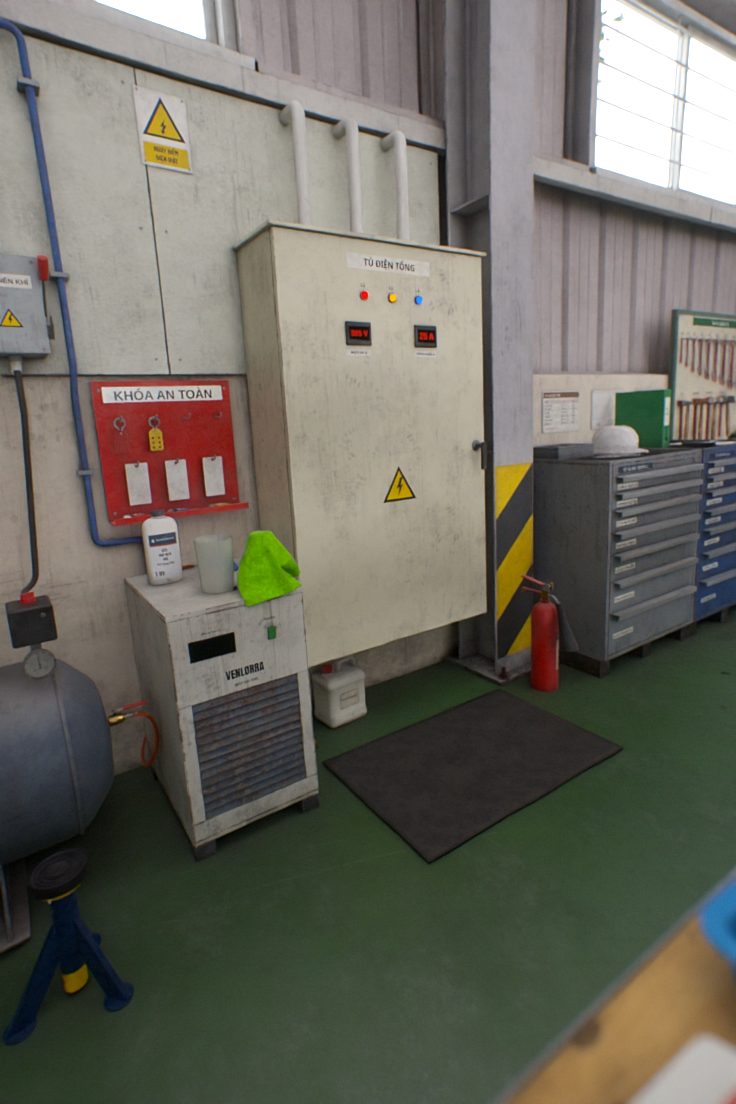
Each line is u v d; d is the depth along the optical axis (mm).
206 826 1631
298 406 1914
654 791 1838
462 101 2429
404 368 2133
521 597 2683
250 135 2003
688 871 1523
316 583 2043
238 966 1316
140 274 1865
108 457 1890
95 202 1769
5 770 1334
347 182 2232
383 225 2346
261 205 2056
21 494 1786
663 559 2750
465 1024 1172
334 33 2331
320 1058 1125
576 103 3108
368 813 1800
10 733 1365
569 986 1238
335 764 2051
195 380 2015
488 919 1404
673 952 413
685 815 1727
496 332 2380
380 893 1495
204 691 1575
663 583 2778
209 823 1635
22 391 1682
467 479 2382
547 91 3008
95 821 1827
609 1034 363
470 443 2365
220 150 1954
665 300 3842
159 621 1549
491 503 2686
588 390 3261
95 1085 1107
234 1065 1122
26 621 1417
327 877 1555
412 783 1922
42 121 1672
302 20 2248
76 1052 1164
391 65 2487
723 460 2901
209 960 1335
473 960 1303
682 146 3586
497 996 1223
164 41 1803
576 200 3239
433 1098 1054
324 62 2319
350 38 2367
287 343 1863
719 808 1751
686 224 3857
